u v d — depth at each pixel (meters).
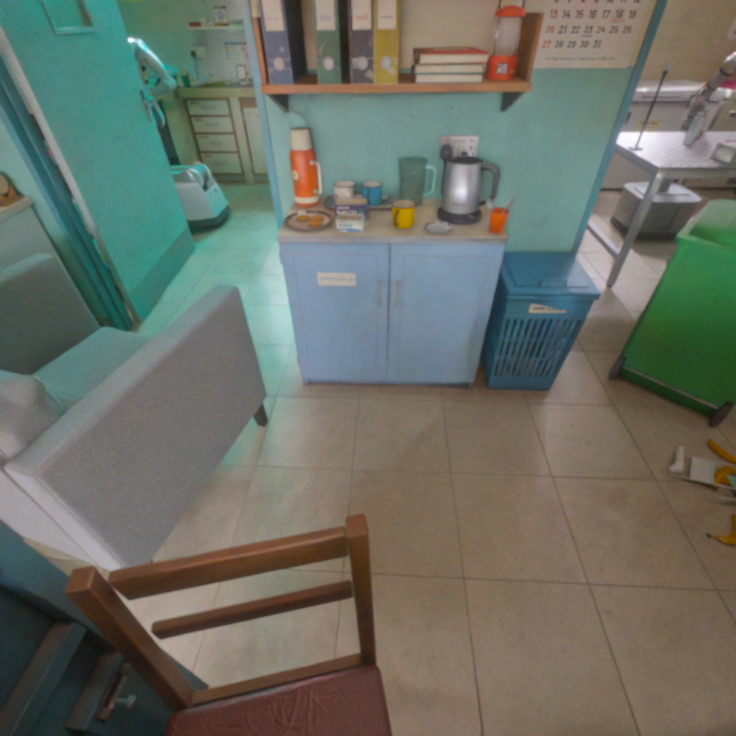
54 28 1.774
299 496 1.554
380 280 1.570
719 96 3.509
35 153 1.731
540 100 1.479
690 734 1.032
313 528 1.457
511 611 1.248
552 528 1.446
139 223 2.422
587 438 1.746
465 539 1.420
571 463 1.651
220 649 1.183
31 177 1.758
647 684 1.109
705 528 1.438
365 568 0.598
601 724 1.049
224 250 3.180
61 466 0.874
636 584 1.302
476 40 1.375
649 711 1.067
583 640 1.188
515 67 1.247
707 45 3.863
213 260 3.054
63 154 1.824
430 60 1.196
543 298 1.583
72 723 0.662
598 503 1.516
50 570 0.571
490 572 1.335
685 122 2.735
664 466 1.634
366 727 0.704
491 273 1.528
